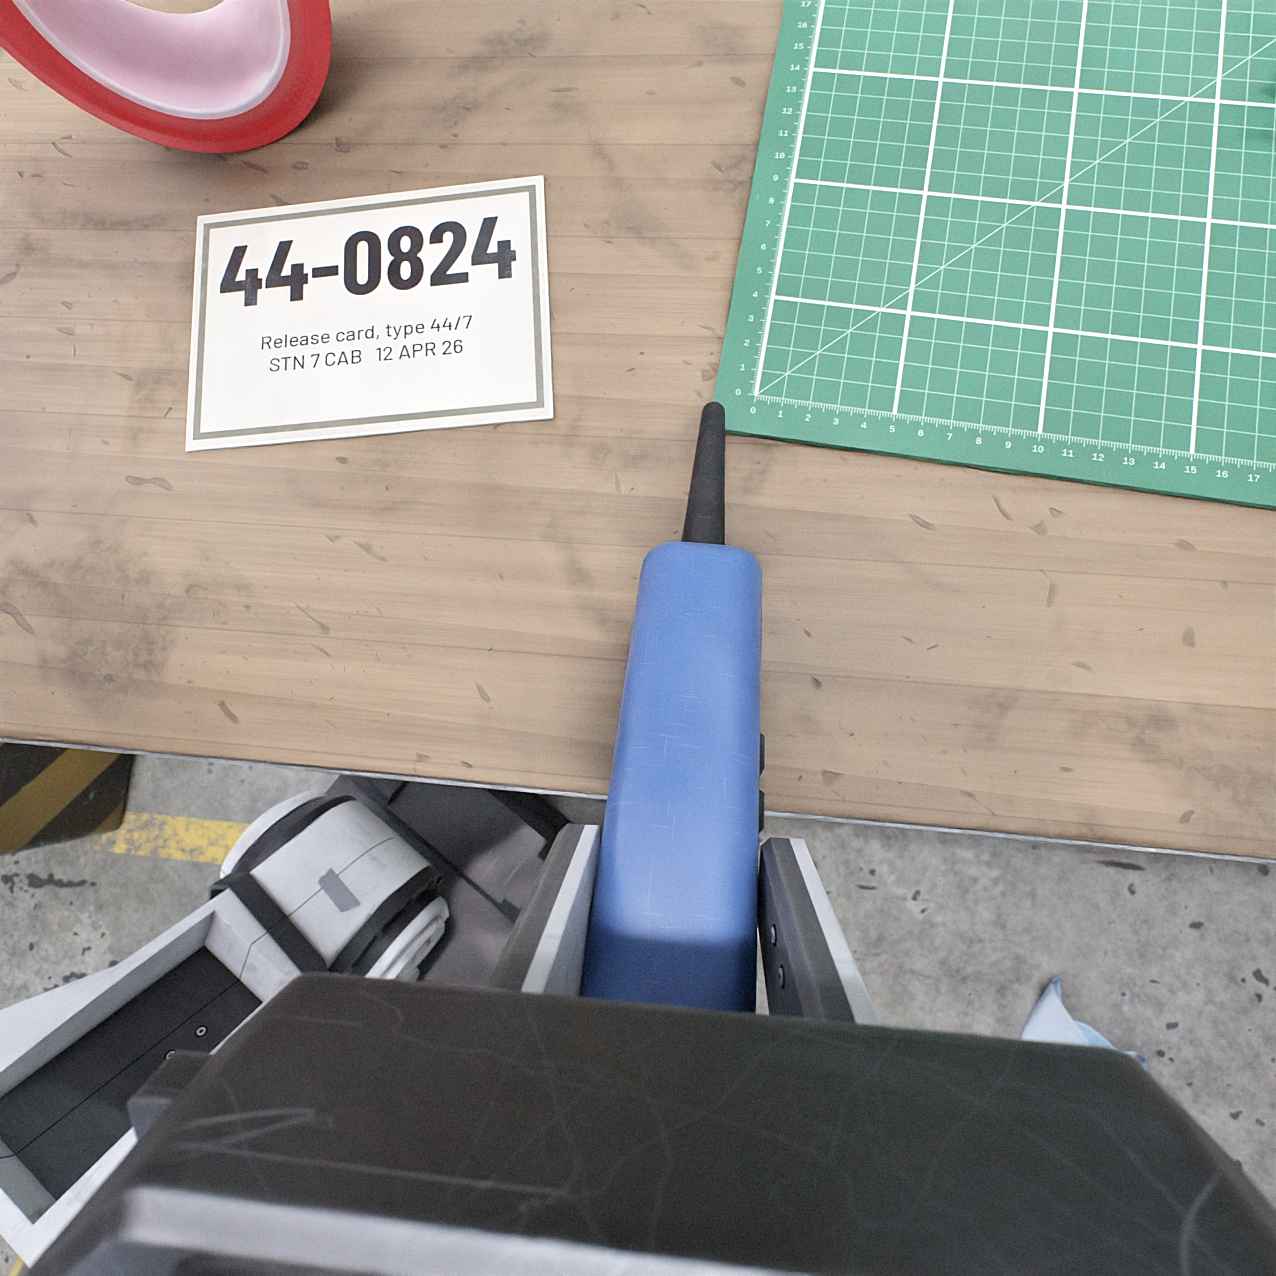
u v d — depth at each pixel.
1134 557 0.198
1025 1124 0.052
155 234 0.244
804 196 0.221
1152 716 0.190
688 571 0.150
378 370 0.226
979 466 0.204
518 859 0.907
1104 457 0.200
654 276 0.225
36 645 0.223
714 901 0.110
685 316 0.222
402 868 0.547
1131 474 0.198
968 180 0.217
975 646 0.197
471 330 0.226
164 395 0.234
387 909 0.513
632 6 0.242
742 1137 0.050
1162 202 0.211
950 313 0.211
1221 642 0.192
